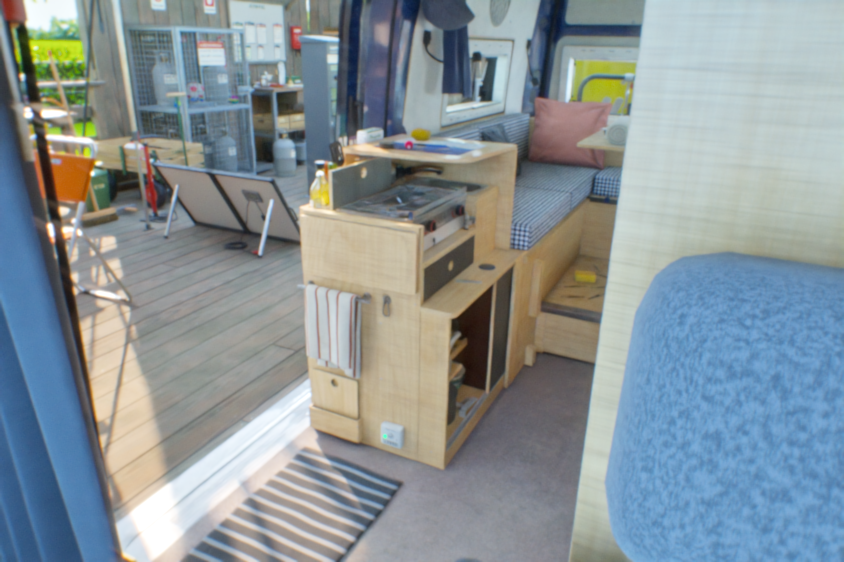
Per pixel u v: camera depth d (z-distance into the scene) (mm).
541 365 2780
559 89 3991
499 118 3475
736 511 284
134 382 2564
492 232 2419
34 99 1128
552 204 2734
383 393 2090
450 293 2017
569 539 1799
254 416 2353
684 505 294
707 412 286
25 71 1114
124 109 5624
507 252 2433
